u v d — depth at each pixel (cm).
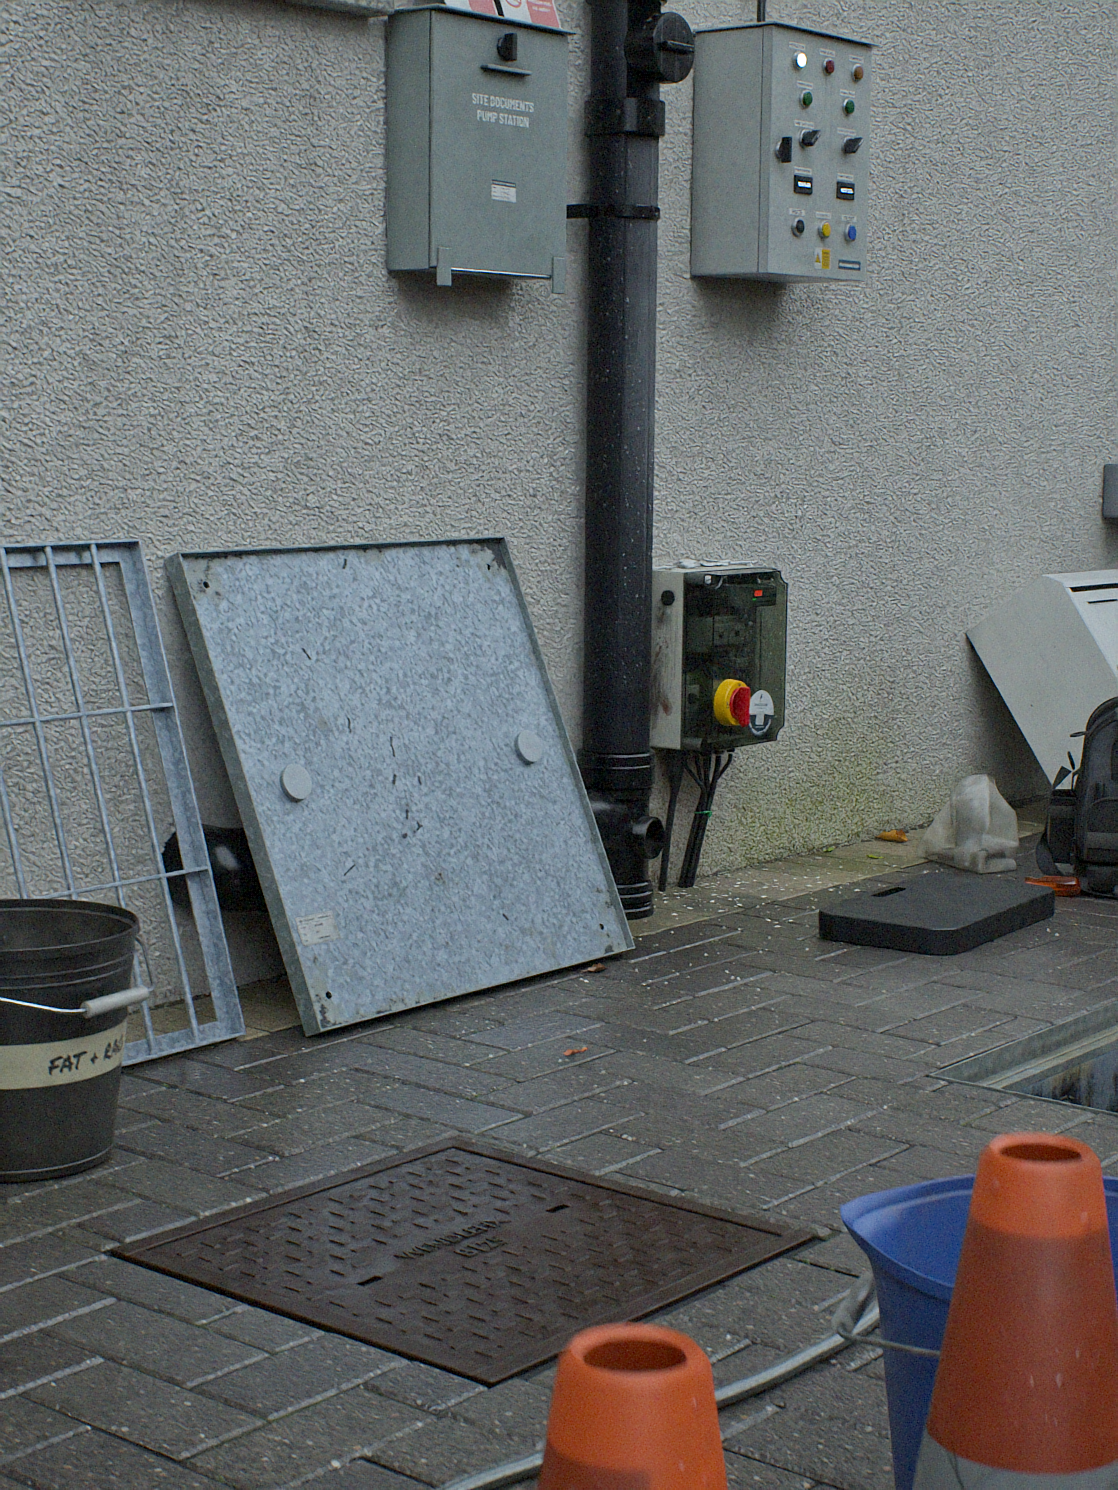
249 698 325.9
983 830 442.5
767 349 429.4
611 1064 305.7
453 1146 270.8
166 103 317.8
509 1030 321.9
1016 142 489.3
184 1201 250.4
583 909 362.0
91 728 318.4
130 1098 288.9
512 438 378.4
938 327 472.9
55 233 306.2
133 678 323.4
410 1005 329.7
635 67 374.0
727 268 403.6
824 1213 249.2
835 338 445.8
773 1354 211.5
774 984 349.6
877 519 463.0
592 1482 79.9
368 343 351.4
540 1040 316.9
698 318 412.6
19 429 304.9
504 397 375.9
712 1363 210.1
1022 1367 102.8
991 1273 103.7
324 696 336.4
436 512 366.1
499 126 353.4
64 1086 255.0
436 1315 220.3
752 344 425.2
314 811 328.0
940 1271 176.6
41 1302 221.8
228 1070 300.7
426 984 333.2
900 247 459.9
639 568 386.0
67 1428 194.5
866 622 463.5
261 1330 215.9
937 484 478.0
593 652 388.5
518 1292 226.3
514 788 359.3
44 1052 252.7
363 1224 244.8
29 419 305.6
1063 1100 322.7
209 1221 244.5
